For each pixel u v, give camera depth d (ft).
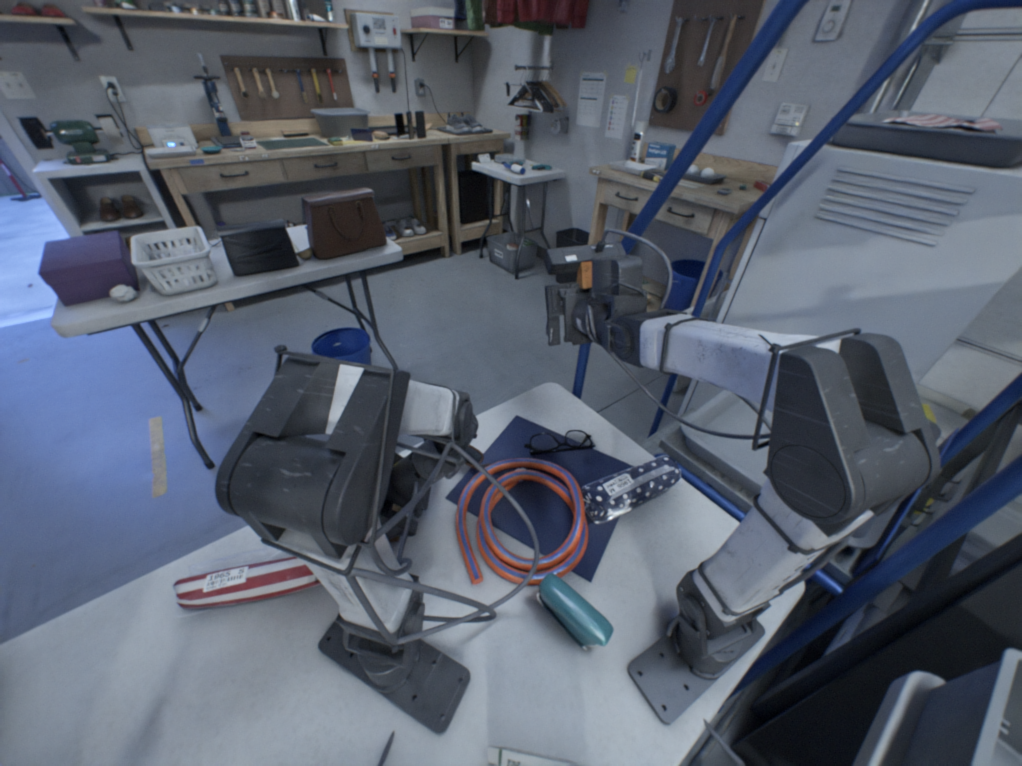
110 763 1.432
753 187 6.260
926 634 2.028
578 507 2.119
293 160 7.942
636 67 7.300
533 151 10.142
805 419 0.917
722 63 6.032
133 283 4.163
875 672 2.267
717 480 2.441
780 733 2.882
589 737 1.517
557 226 10.435
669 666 1.673
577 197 9.539
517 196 11.274
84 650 1.698
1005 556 1.768
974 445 3.912
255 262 4.514
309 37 8.539
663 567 2.036
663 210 6.478
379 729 1.521
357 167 8.692
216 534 4.682
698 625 1.482
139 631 1.758
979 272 2.418
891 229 2.659
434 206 12.219
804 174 2.923
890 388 0.925
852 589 1.946
